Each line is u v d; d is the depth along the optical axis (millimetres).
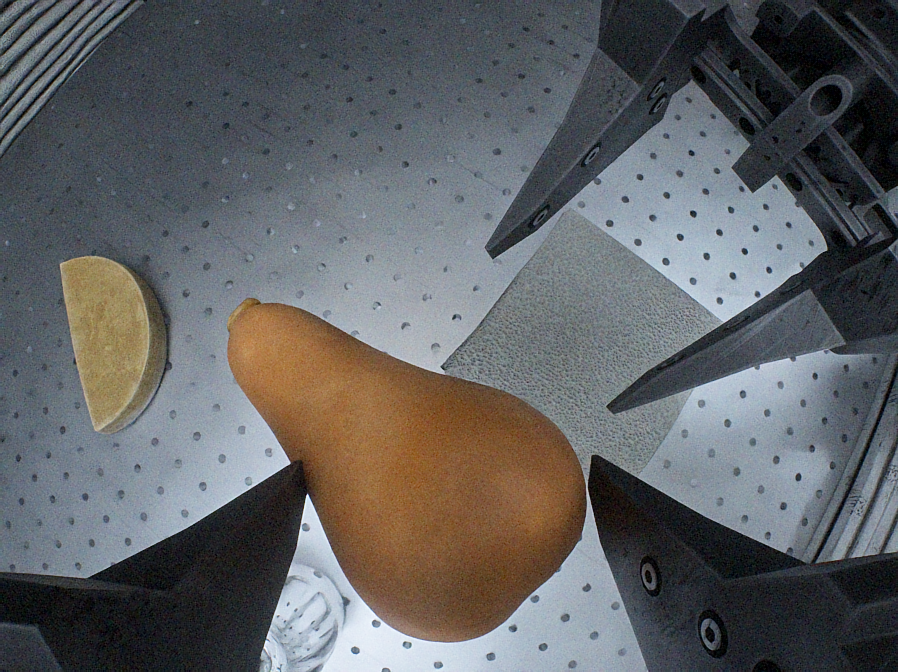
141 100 388
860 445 320
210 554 77
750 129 122
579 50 393
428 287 352
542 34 397
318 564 316
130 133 381
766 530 317
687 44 108
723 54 117
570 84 386
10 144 591
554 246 341
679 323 332
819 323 101
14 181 375
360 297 351
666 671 81
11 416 333
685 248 358
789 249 359
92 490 323
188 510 322
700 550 76
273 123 379
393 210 363
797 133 101
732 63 119
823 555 290
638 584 94
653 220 368
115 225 364
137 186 370
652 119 146
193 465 328
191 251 358
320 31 398
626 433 317
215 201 366
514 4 404
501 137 375
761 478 325
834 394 341
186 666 66
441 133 376
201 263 356
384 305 349
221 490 325
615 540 105
